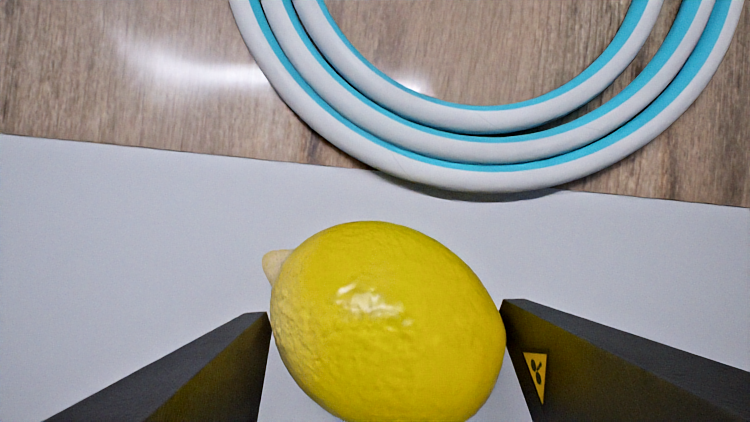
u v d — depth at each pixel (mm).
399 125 143
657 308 158
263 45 142
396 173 146
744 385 52
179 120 151
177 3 152
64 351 146
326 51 145
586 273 157
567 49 159
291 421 150
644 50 161
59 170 148
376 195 154
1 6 149
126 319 148
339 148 147
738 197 161
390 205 154
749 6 164
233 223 151
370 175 154
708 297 160
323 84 143
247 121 152
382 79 144
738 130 162
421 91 156
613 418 66
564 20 160
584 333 78
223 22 153
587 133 147
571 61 159
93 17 150
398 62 156
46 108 148
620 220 159
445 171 144
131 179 150
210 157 151
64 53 149
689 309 159
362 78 144
